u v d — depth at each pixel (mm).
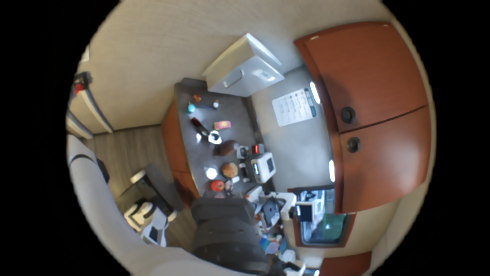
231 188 604
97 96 157
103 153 426
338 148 373
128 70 226
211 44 342
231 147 589
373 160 262
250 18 255
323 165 680
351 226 494
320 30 311
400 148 165
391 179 188
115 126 518
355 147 326
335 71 318
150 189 699
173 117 645
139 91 392
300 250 808
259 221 681
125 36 90
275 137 880
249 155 856
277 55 517
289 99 768
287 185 864
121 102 357
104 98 216
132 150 748
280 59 561
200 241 75
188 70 449
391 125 199
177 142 645
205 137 597
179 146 629
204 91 649
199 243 72
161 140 1057
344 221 572
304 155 759
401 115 158
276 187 929
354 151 315
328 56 318
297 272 230
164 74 393
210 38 308
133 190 562
